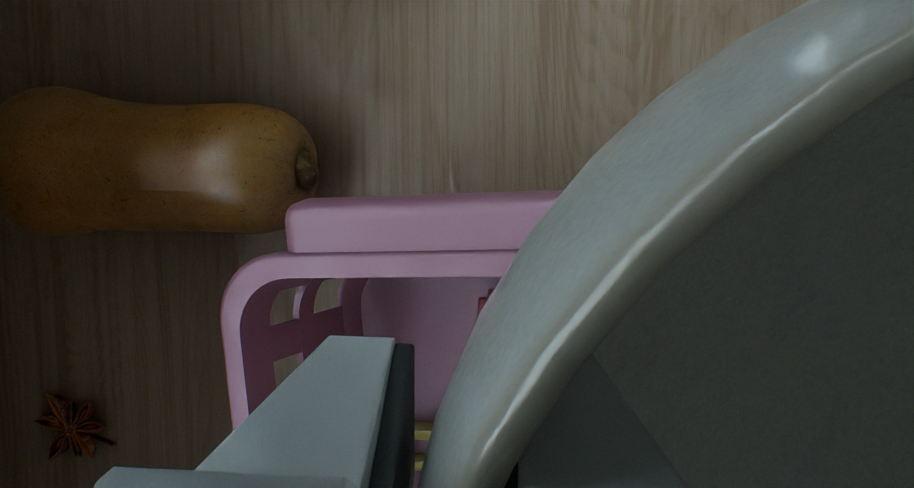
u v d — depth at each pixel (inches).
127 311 21.62
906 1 3.79
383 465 4.41
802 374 6.99
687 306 6.52
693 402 6.80
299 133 18.86
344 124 19.67
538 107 18.60
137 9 20.52
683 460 6.84
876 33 3.68
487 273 15.93
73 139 19.03
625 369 6.43
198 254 20.95
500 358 4.04
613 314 3.71
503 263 15.83
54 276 21.99
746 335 6.80
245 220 18.79
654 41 17.87
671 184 3.74
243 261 20.69
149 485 3.79
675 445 6.80
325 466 4.17
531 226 15.71
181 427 21.67
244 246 20.63
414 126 19.29
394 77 19.26
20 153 19.06
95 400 22.17
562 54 18.34
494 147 18.93
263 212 18.67
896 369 7.04
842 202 6.47
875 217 6.57
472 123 18.98
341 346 5.04
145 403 21.83
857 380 7.05
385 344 5.07
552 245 4.19
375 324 19.92
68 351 22.18
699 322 6.62
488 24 18.63
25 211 19.39
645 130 4.25
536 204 15.68
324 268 16.67
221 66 20.20
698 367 6.74
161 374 21.61
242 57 20.04
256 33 19.89
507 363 3.96
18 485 23.09
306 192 19.11
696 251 6.31
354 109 19.57
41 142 19.05
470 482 3.91
